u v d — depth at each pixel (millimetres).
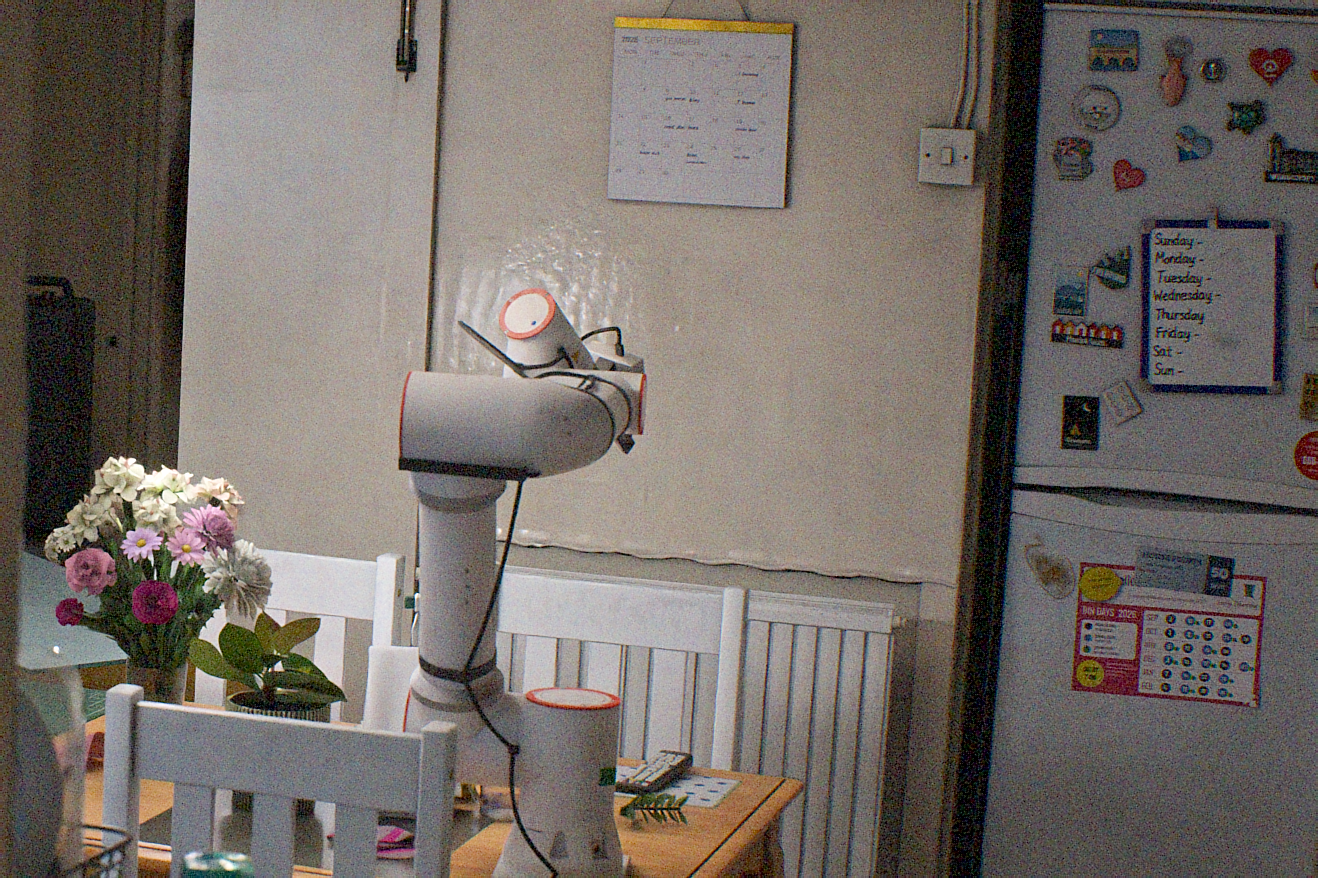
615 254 4751
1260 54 4390
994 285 4641
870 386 4615
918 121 4538
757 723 4647
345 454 4946
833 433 4646
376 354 4904
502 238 4822
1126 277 4510
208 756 3348
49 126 7890
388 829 3697
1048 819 4654
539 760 3514
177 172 7921
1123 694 4586
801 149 4615
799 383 4659
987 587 5077
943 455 4580
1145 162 4484
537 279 4807
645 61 4684
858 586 4664
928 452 4589
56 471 6513
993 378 4854
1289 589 4467
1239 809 4532
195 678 4768
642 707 4719
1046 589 4617
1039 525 4611
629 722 4730
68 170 7883
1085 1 4498
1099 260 4524
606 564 4823
